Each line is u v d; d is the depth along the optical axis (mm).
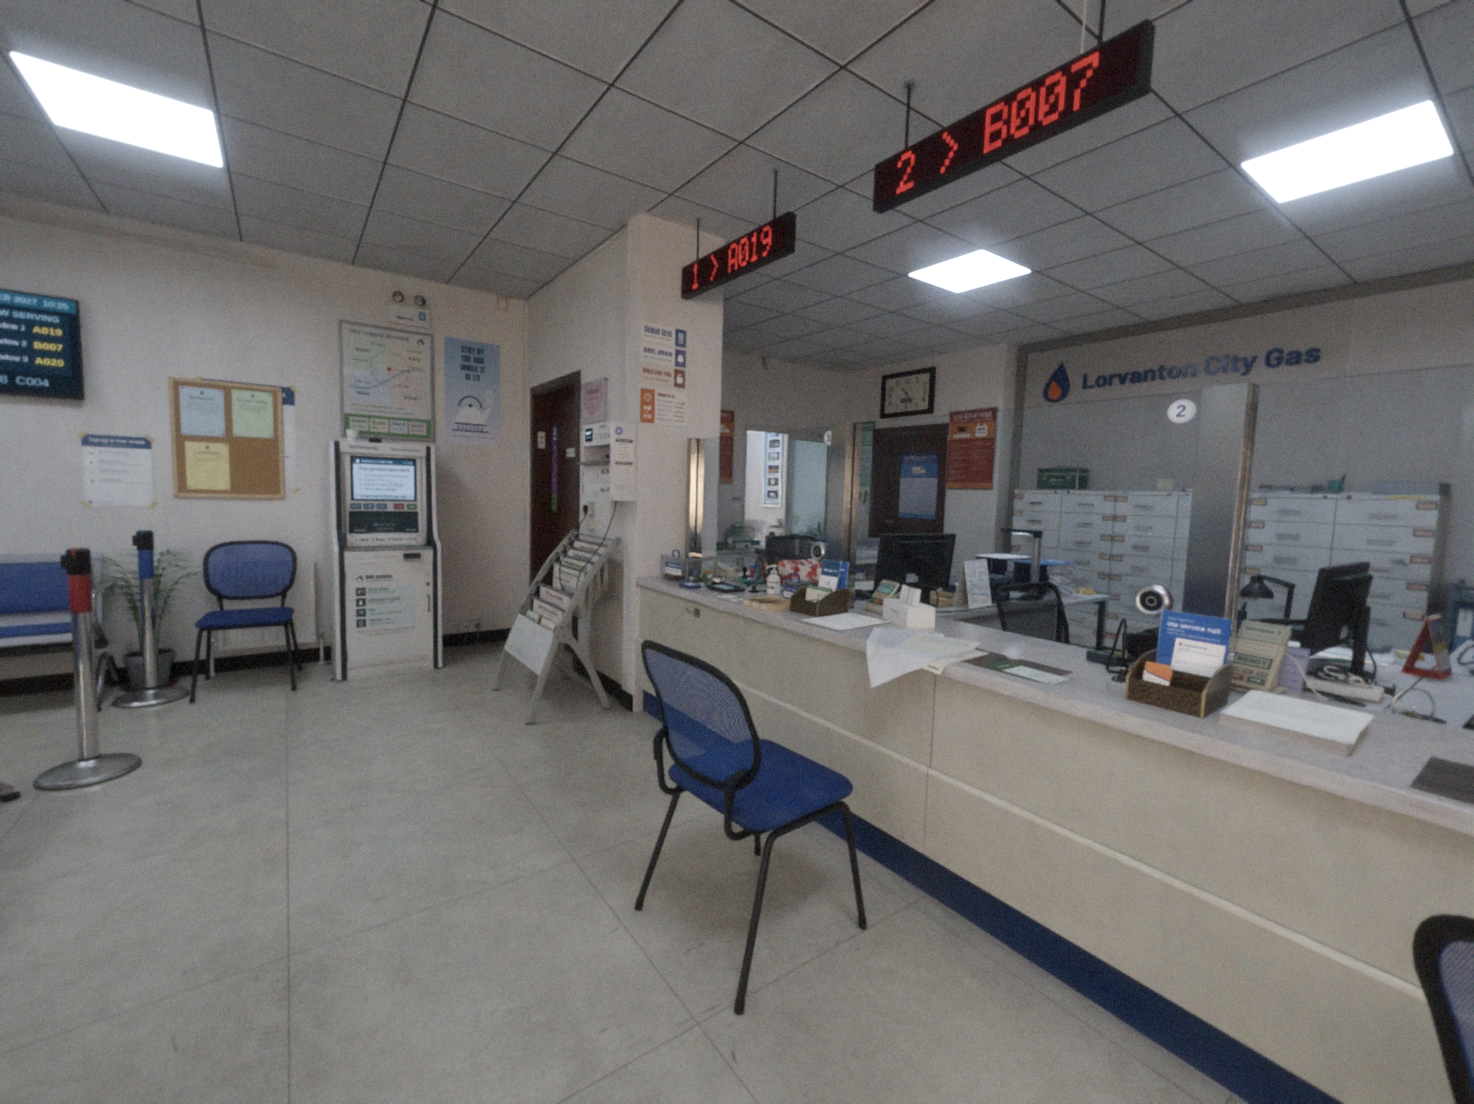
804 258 3964
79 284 3603
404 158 2901
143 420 3804
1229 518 1565
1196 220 3288
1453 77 2172
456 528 4889
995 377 6017
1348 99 2296
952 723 1890
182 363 3884
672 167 2901
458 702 3675
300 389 4239
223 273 3961
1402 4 1859
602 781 2738
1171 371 5005
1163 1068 1435
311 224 3686
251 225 3731
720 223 3487
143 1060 1382
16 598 3497
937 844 1930
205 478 3981
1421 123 2431
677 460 3626
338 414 4376
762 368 6863
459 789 2630
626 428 3449
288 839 2233
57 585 3593
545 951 1730
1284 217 3221
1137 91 1663
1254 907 1309
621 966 1684
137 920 1811
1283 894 1270
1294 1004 1251
